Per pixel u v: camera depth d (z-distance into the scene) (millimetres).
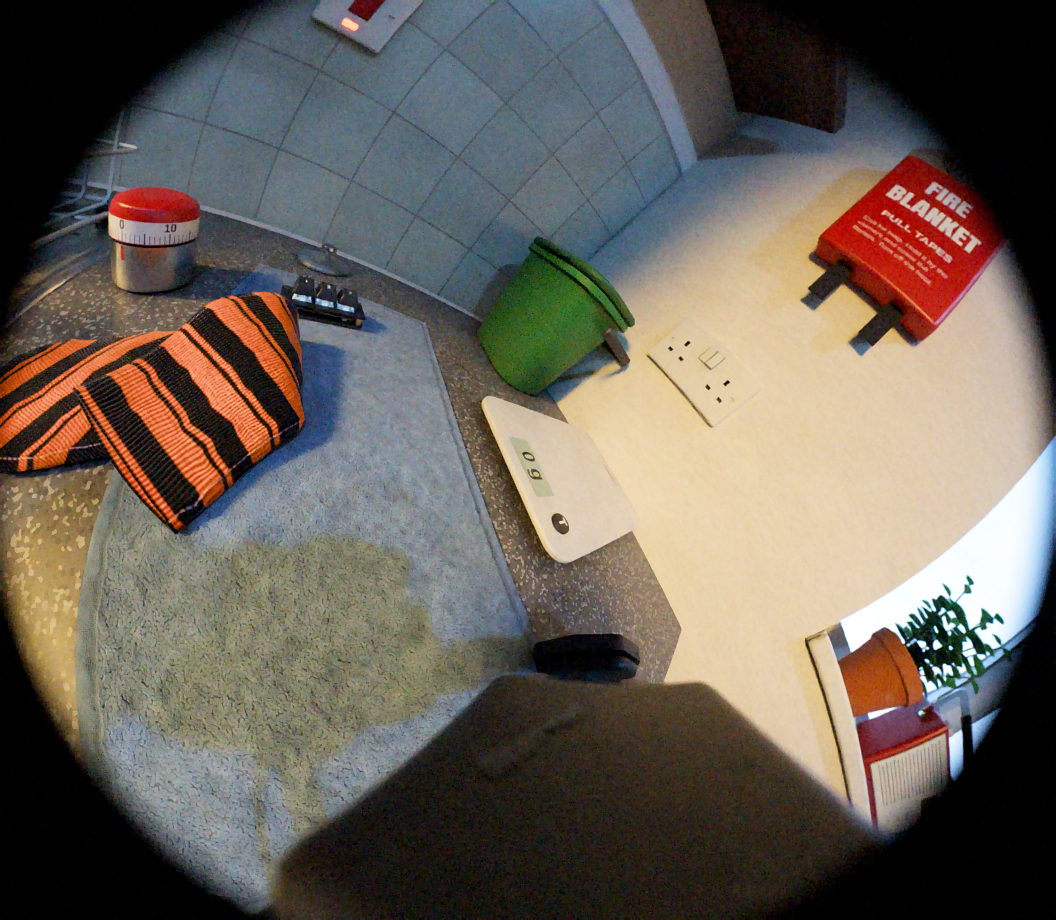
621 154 226
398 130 141
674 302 302
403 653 83
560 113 164
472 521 155
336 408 130
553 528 181
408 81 93
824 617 150
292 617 64
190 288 76
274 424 85
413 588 105
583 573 201
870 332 118
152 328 53
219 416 65
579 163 235
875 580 116
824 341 169
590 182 266
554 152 216
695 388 279
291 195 149
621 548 275
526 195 268
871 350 128
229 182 92
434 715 72
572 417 414
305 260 178
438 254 309
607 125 183
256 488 77
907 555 93
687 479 289
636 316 343
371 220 226
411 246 282
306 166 130
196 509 51
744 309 236
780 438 213
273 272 141
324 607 74
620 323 276
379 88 89
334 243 228
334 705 54
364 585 91
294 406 94
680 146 214
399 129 141
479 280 374
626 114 167
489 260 348
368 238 245
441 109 134
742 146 174
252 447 76
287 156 109
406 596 100
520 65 100
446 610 109
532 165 228
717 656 225
